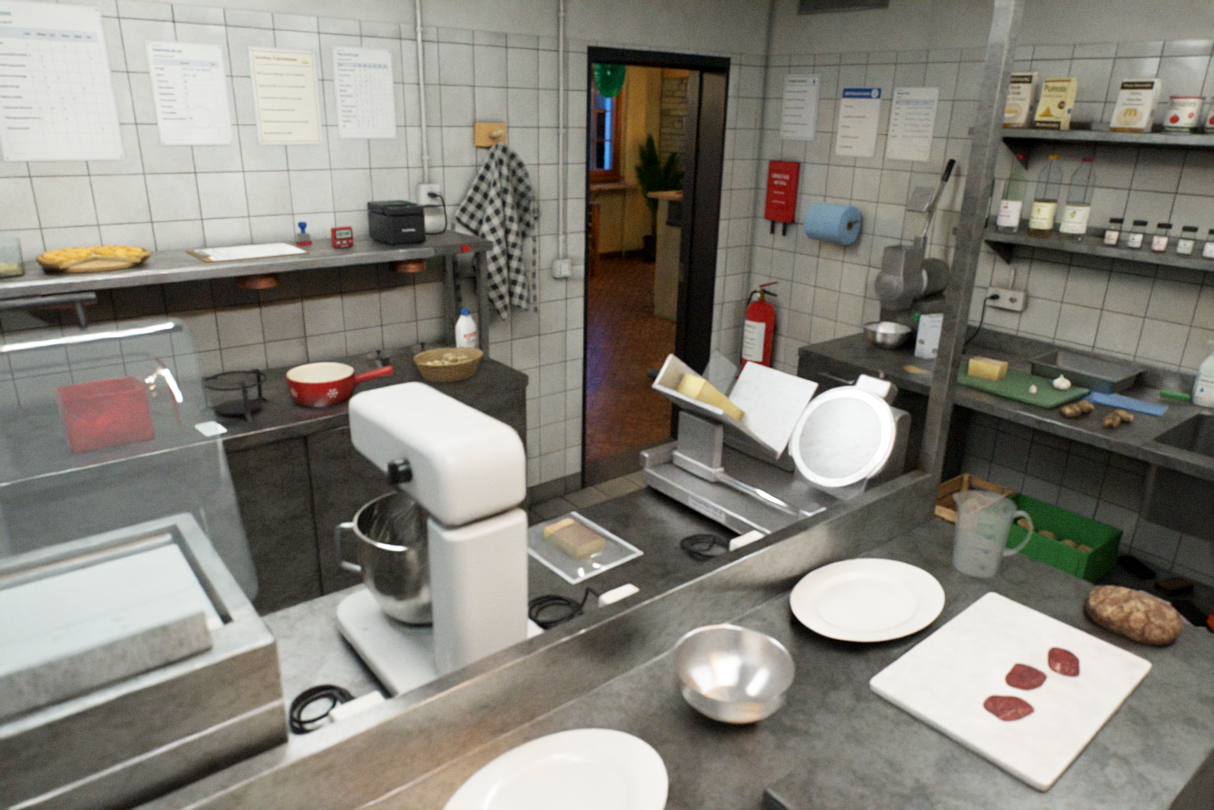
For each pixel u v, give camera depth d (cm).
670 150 1038.6
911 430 336.2
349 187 300.7
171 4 251.1
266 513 256.1
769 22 409.1
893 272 338.1
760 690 138.7
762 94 419.5
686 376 210.2
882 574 174.0
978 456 367.1
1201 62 276.5
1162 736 132.5
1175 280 294.9
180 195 267.0
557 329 379.2
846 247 399.9
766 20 407.5
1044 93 300.6
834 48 384.4
